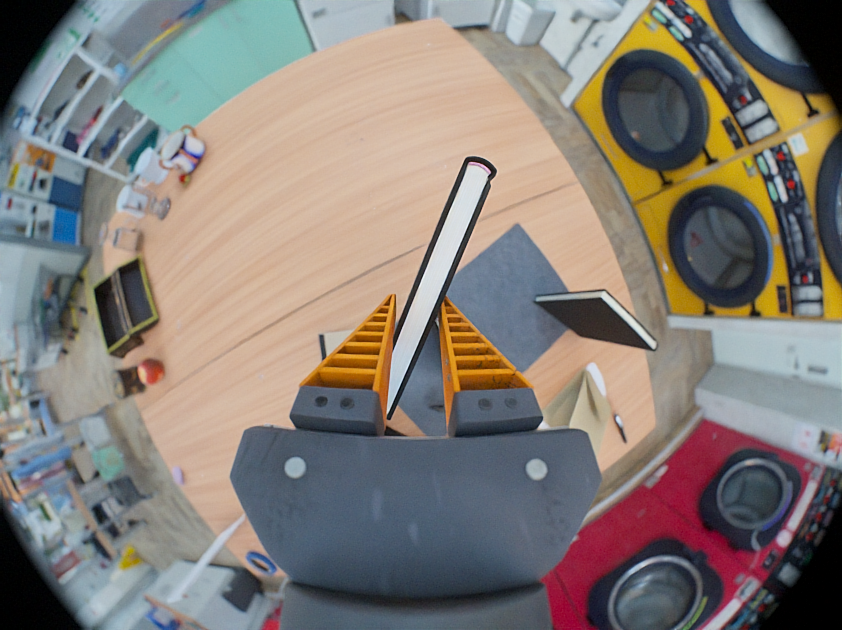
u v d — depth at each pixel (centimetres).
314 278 49.3
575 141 127.7
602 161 128.2
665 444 126.9
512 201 49.7
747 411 75.1
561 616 62.5
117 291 40.6
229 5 44.4
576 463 5.4
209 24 48.2
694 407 131.4
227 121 48.0
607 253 50.2
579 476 5.1
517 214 49.7
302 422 7.3
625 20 44.4
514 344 49.9
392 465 5.7
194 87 81.0
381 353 9.8
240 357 49.2
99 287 37.4
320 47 102.1
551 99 127.0
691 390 132.3
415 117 49.0
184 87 75.5
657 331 130.5
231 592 94.4
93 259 121.4
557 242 50.0
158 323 48.6
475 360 9.6
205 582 94.7
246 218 48.8
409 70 48.7
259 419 49.5
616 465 131.7
